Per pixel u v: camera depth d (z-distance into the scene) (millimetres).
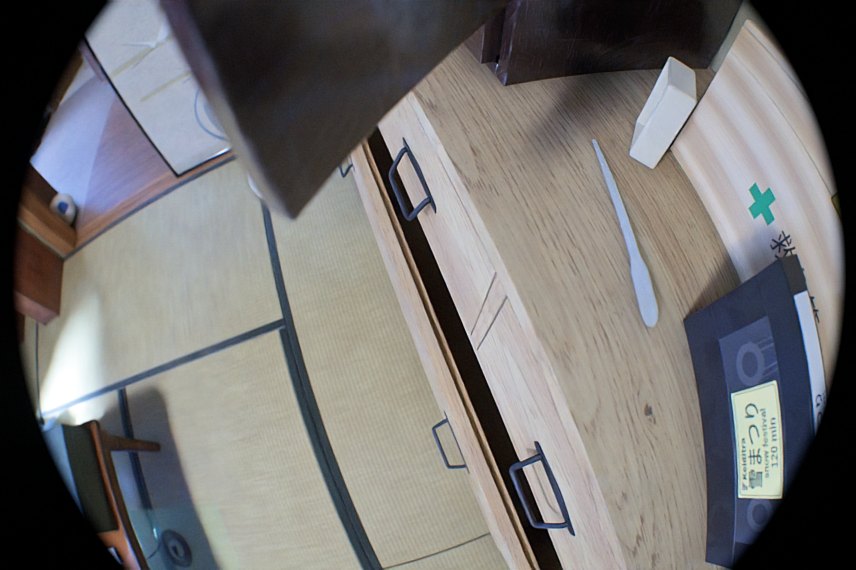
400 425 1158
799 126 134
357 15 88
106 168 1634
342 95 105
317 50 84
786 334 123
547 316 230
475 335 401
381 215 507
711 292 234
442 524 1029
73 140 1813
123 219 1477
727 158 219
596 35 273
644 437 198
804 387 105
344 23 85
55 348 1196
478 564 969
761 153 180
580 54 292
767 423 130
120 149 1685
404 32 112
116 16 698
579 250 247
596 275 240
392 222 510
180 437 1105
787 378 119
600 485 188
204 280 1346
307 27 75
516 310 247
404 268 478
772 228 189
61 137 1867
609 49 293
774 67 135
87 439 682
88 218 1495
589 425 203
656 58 319
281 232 1422
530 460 291
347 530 1016
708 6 244
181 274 1357
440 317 607
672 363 215
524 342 251
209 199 1495
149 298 1315
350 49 95
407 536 1013
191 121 1329
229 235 1422
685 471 185
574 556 271
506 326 281
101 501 603
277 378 1209
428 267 640
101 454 694
